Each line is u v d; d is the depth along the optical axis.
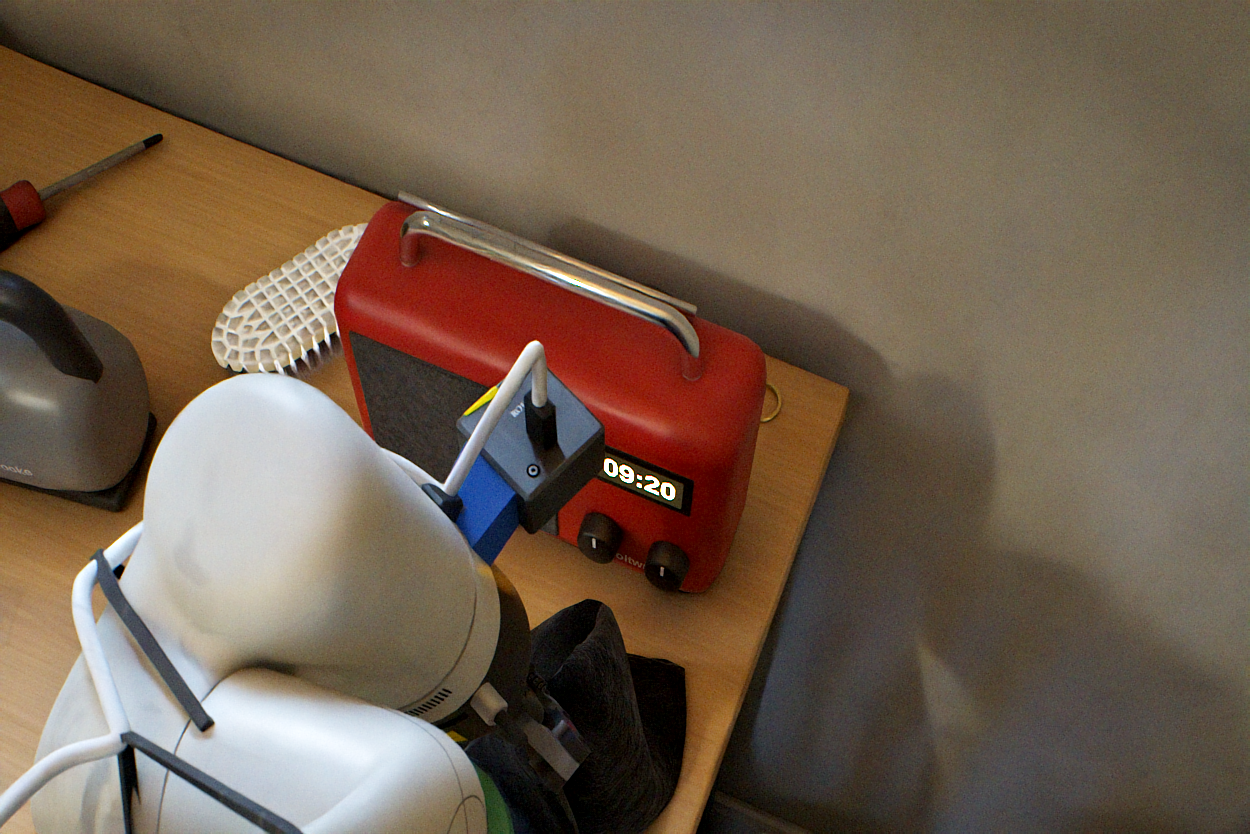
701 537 0.724
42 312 0.686
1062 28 0.624
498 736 0.568
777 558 0.817
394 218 0.696
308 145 0.920
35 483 0.761
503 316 0.678
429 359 0.686
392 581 0.372
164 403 0.833
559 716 0.570
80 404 0.724
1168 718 1.069
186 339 0.851
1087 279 0.741
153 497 0.351
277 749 0.336
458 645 0.433
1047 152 0.684
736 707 0.784
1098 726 1.122
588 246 0.889
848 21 0.669
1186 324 0.738
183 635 0.353
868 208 0.764
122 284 0.864
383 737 0.340
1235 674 0.985
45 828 0.357
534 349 0.404
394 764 0.326
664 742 0.758
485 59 0.789
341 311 0.687
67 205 0.885
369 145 0.895
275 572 0.340
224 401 0.348
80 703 0.348
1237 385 0.759
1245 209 0.663
